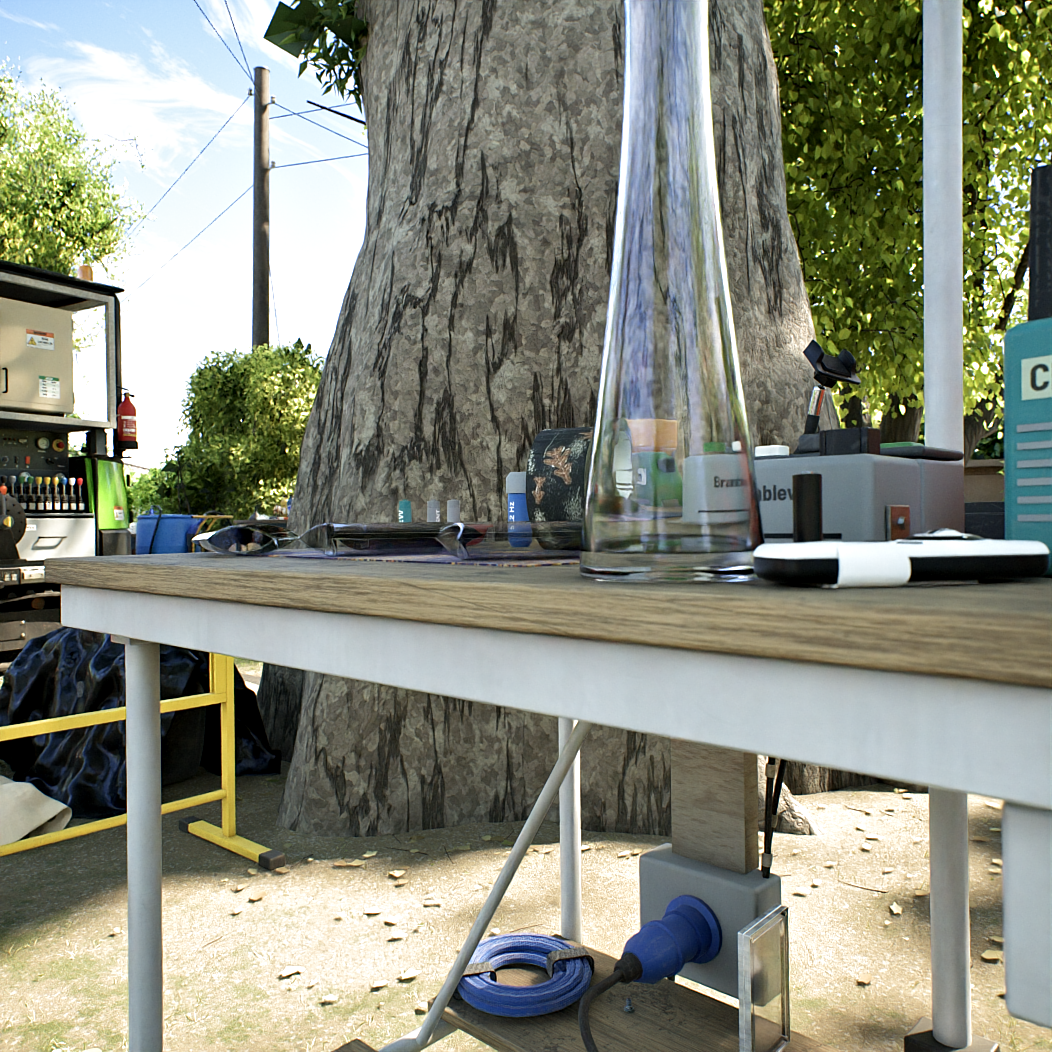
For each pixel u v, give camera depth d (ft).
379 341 8.929
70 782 8.702
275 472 35.960
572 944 3.929
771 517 1.705
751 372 9.133
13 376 16.636
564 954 3.644
